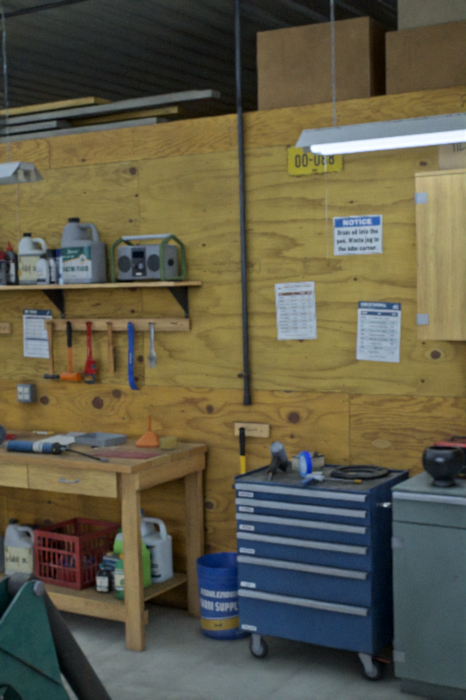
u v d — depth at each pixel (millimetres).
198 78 8016
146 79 8081
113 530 5433
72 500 5871
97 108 5777
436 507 4134
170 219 5379
